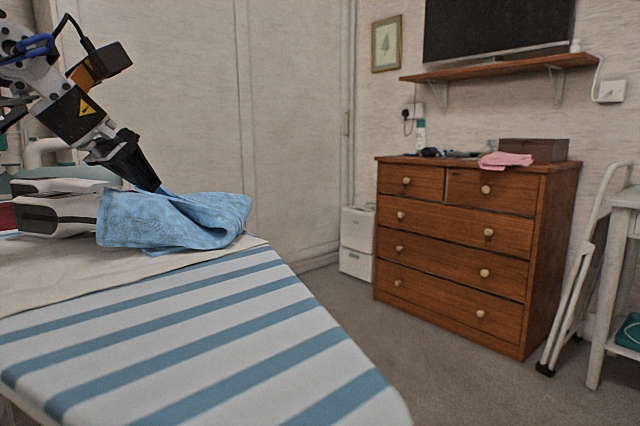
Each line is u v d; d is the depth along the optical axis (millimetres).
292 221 2563
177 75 1884
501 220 1587
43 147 867
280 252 2537
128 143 420
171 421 183
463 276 1762
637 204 1235
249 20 2120
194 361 231
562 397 1405
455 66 2101
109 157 407
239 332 264
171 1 1810
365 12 2524
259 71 2214
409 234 1966
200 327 271
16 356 237
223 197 508
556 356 1489
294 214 2565
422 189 1864
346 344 249
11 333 265
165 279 360
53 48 373
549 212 1527
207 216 462
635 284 1627
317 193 2674
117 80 1713
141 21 1739
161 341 254
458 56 1912
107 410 191
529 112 1848
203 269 386
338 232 2882
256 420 184
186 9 1861
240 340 254
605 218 1425
